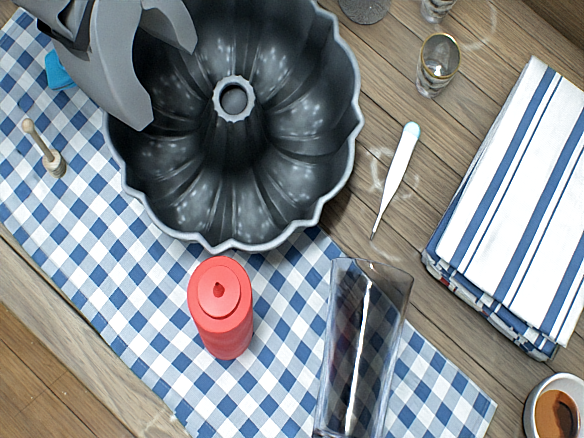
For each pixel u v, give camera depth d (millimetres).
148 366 734
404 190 797
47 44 815
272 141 784
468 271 707
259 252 724
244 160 753
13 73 804
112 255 761
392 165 793
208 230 755
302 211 755
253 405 731
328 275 767
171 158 783
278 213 777
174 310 750
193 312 592
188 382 732
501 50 844
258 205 775
